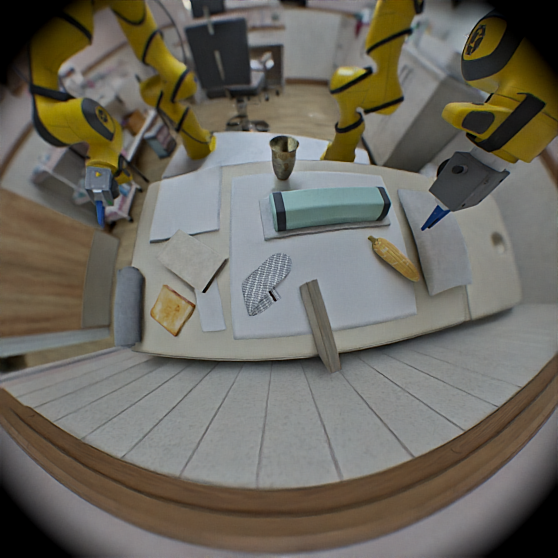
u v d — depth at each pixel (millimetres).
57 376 188
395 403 183
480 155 93
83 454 69
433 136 667
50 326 508
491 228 395
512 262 369
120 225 1146
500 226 399
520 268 413
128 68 576
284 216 323
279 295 351
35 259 439
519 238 404
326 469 105
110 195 262
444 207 167
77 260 718
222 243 379
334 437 148
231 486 89
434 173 728
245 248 373
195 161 632
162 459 105
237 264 367
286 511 64
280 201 315
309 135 1293
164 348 336
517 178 347
